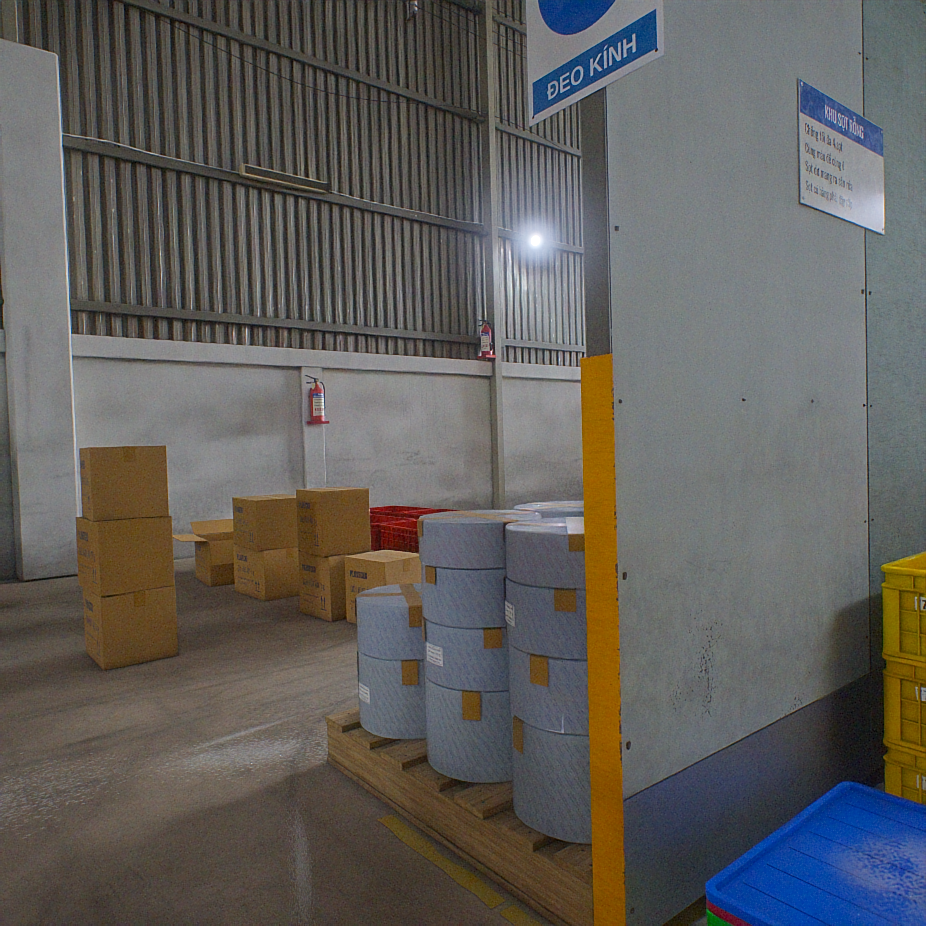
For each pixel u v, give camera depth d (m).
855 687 1.804
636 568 1.255
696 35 1.358
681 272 1.333
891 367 1.931
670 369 1.313
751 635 1.494
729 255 1.434
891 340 1.930
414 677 1.943
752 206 1.487
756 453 1.502
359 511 3.986
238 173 6.706
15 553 5.572
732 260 1.441
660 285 1.293
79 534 3.341
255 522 4.445
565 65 1.257
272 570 4.479
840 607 1.749
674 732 1.327
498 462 8.544
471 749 1.691
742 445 1.468
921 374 2.063
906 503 2.000
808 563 1.646
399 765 1.818
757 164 1.498
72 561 5.586
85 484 3.266
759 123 1.502
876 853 1.373
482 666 1.678
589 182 1.230
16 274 5.343
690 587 1.356
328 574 3.872
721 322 1.417
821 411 1.682
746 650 1.482
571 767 1.422
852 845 1.402
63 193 5.542
